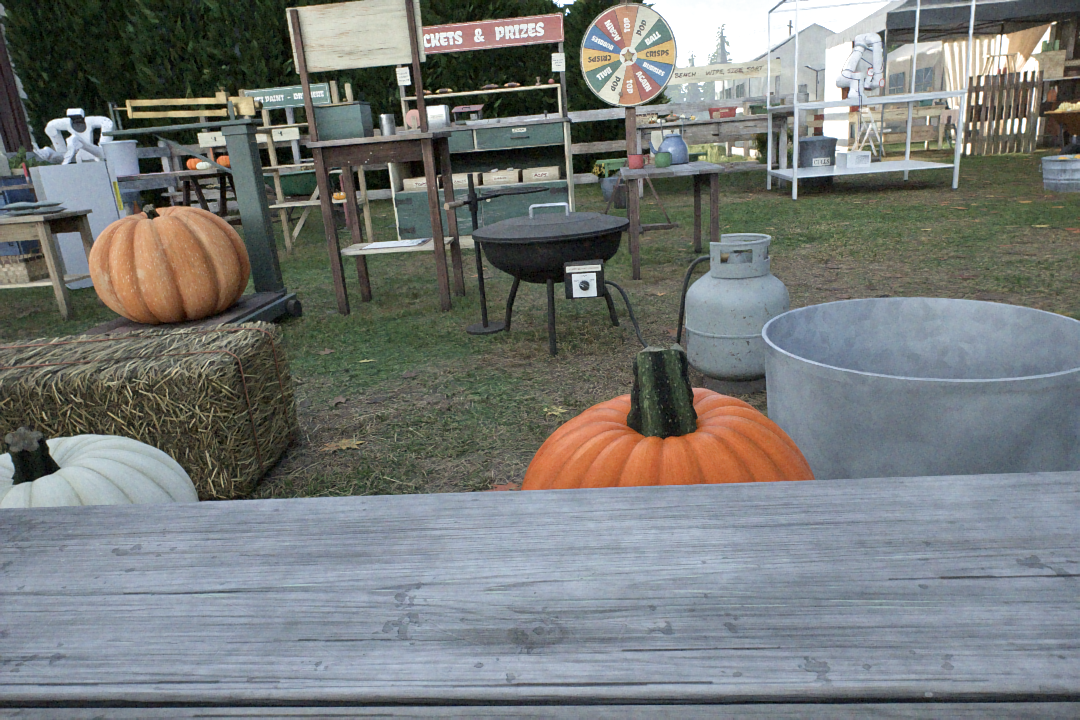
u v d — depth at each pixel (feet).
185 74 37.786
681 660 0.773
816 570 0.907
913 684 0.716
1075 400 2.649
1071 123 22.640
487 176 18.355
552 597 0.896
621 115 34.490
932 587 0.857
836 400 2.851
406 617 0.881
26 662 0.855
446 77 37.571
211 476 5.685
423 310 12.043
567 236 8.469
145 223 10.054
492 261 9.140
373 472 6.160
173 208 10.906
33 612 0.952
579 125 37.422
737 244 6.863
